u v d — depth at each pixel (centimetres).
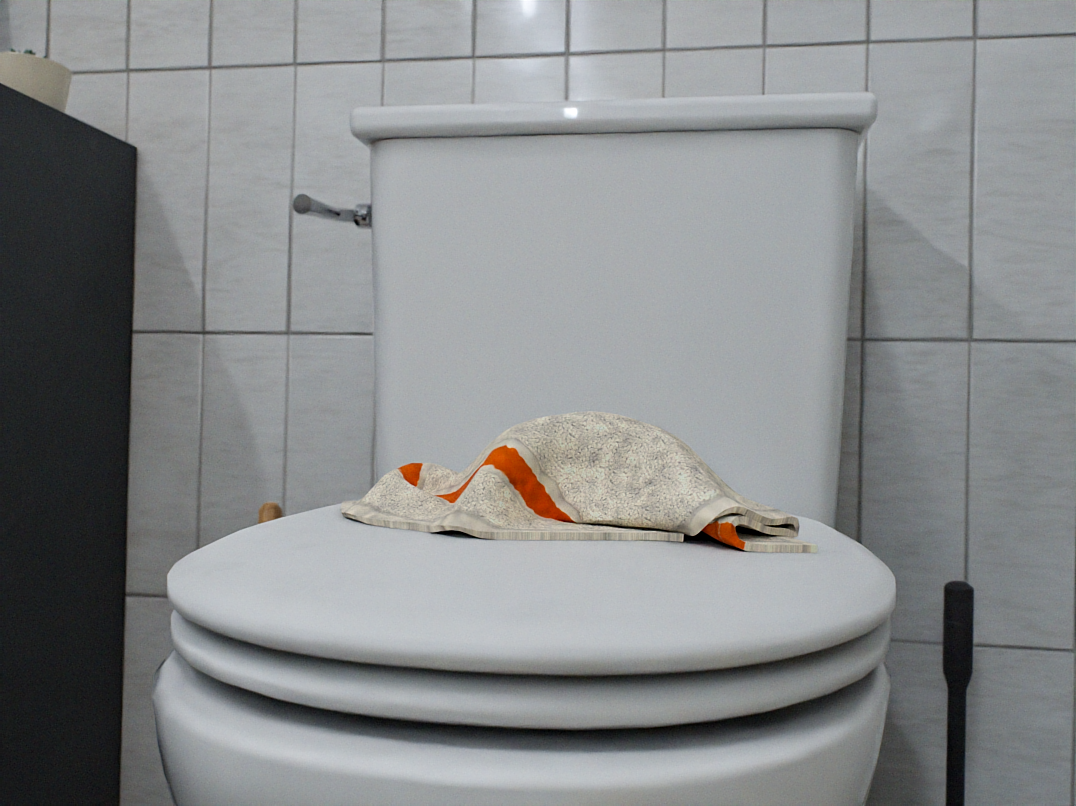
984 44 97.0
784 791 34.1
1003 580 96.0
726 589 39.5
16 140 92.2
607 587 38.9
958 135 97.3
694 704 34.0
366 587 38.2
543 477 54.2
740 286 81.0
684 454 53.0
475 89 105.7
